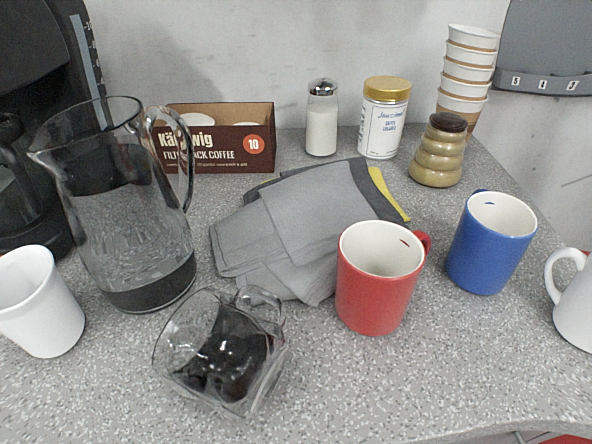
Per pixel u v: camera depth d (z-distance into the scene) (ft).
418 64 2.243
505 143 2.664
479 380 0.989
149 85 2.247
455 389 0.976
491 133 2.602
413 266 1.068
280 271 1.249
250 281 1.250
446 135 1.622
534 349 1.047
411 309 1.207
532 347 1.054
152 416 0.928
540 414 0.884
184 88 2.277
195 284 1.313
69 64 1.405
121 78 2.197
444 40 2.135
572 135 2.609
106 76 2.174
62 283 1.047
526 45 2.117
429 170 1.749
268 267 1.278
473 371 1.016
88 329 1.154
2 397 0.956
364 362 1.059
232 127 1.757
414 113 2.474
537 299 1.210
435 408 0.935
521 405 0.905
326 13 2.019
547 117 2.501
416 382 1.003
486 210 1.271
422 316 1.184
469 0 1.945
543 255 1.388
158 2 1.899
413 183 1.828
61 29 1.311
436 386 0.989
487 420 0.884
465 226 1.154
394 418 0.923
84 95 1.543
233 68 2.210
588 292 0.947
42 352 1.005
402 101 1.811
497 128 2.574
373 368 1.043
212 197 1.763
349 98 2.378
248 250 1.338
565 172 2.868
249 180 1.885
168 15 1.963
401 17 2.041
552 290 1.132
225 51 2.138
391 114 1.841
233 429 0.910
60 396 0.947
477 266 1.163
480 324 1.149
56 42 1.265
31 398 0.944
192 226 1.584
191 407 0.957
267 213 1.443
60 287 1.022
